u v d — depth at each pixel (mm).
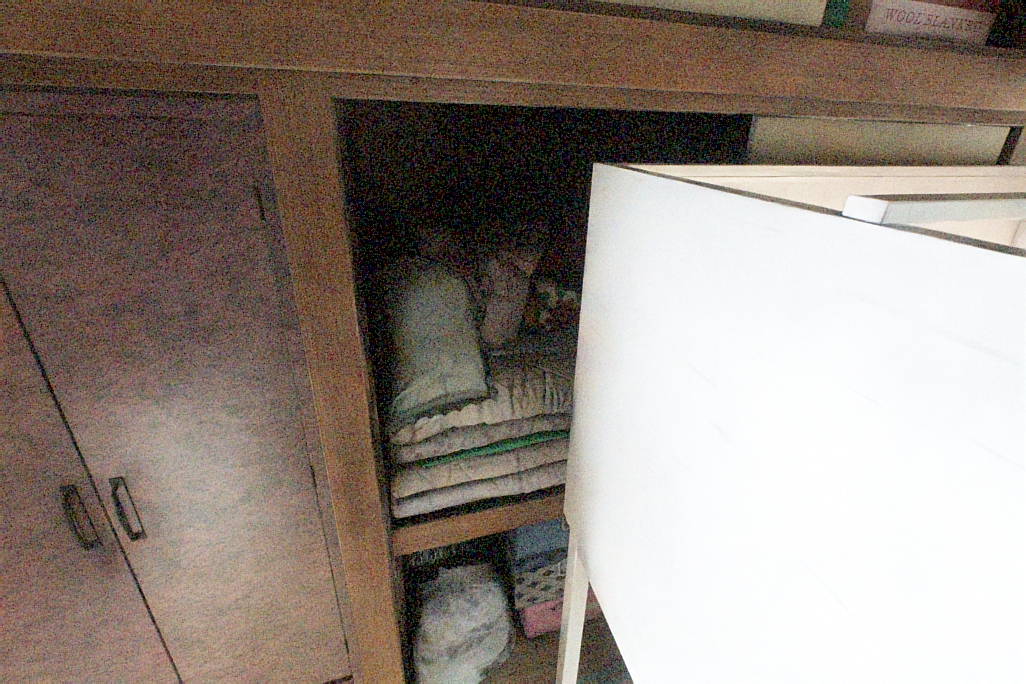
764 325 454
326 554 1034
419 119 1458
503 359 1239
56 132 620
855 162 1056
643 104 832
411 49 679
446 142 1509
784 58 864
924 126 1075
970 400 294
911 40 951
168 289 734
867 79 937
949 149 1127
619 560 838
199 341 778
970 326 291
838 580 399
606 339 812
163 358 771
